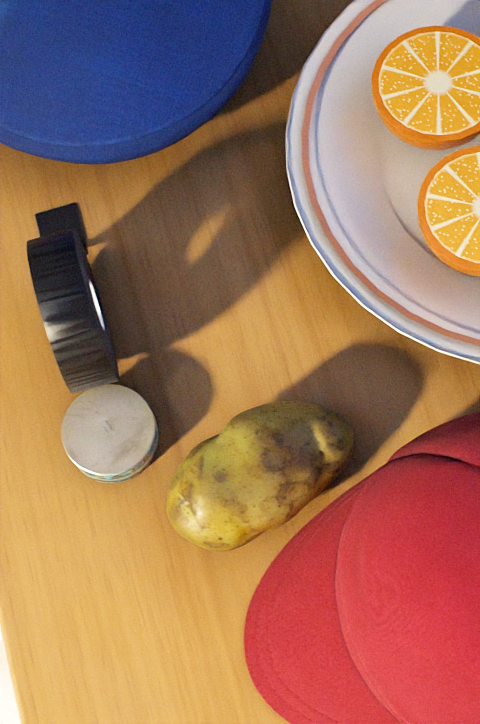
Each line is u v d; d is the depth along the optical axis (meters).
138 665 0.611
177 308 0.673
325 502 0.632
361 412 0.647
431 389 0.649
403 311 0.638
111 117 0.657
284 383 0.655
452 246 0.628
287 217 0.688
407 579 0.504
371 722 0.570
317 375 0.656
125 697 0.606
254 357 0.661
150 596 0.622
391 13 0.704
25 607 0.624
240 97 0.715
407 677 0.511
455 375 0.651
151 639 0.615
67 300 0.590
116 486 0.642
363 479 0.620
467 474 0.512
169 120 0.659
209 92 0.661
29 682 0.611
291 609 0.593
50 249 0.603
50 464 0.648
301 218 0.660
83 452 0.629
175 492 0.599
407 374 0.653
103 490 0.642
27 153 0.677
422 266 0.658
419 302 0.644
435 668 0.499
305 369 0.657
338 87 0.690
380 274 0.650
